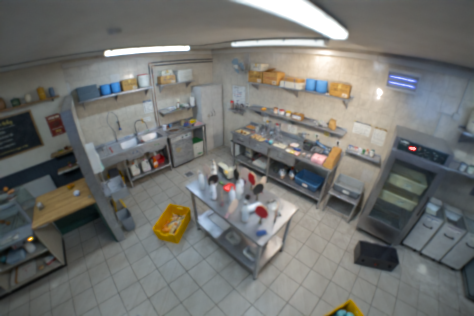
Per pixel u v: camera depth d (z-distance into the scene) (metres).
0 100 1.817
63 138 2.851
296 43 2.041
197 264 2.290
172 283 2.018
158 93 4.052
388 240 2.253
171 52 3.846
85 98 2.748
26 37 0.758
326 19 0.853
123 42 1.885
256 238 1.698
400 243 2.339
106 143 3.529
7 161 2.173
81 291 1.714
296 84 3.077
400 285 1.764
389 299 1.645
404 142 1.833
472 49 0.778
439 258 1.834
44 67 2.236
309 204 3.335
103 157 3.071
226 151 5.238
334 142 3.214
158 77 3.777
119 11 0.775
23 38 0.757
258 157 4.452
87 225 2.689
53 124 2.642
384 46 1.611
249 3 0.846
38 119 2.420
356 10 0.741
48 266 1.782
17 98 2.003
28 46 0.965
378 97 2.408
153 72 3.774
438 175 1.587
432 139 1.831
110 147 3.380
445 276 1.696
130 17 0.926
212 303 1.827
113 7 0.697
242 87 4.341
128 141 3.743
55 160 2.836
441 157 1.540
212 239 2.679
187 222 2.907
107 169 3.725
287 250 2.487
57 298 1.557
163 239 2.605
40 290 1.576
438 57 1.394
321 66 2.889
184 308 1.751
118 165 3.900
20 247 1.534
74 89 2.738
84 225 2.679
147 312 1.656
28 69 2.061
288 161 3.312
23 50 1.030
